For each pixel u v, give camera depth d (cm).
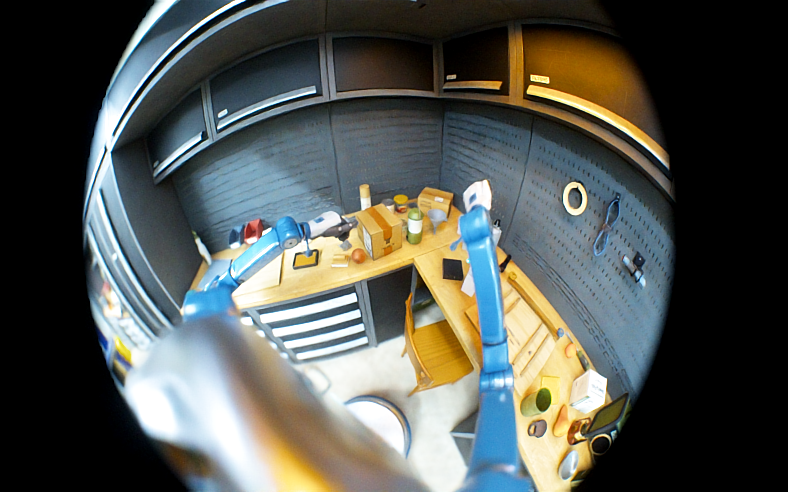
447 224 108.7
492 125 72.6
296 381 13.6
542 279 58.0
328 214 67.9
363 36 57.3
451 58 62.6
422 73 74.5
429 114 106.6
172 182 57.3
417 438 75.0
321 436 7.4
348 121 94.0
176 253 59.1
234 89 47.7
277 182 95.9
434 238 99.0
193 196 71.6
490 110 70.3
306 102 66.0
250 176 86.8
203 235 85.9
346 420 13.9
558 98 23.8
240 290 70.9
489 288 36.1
